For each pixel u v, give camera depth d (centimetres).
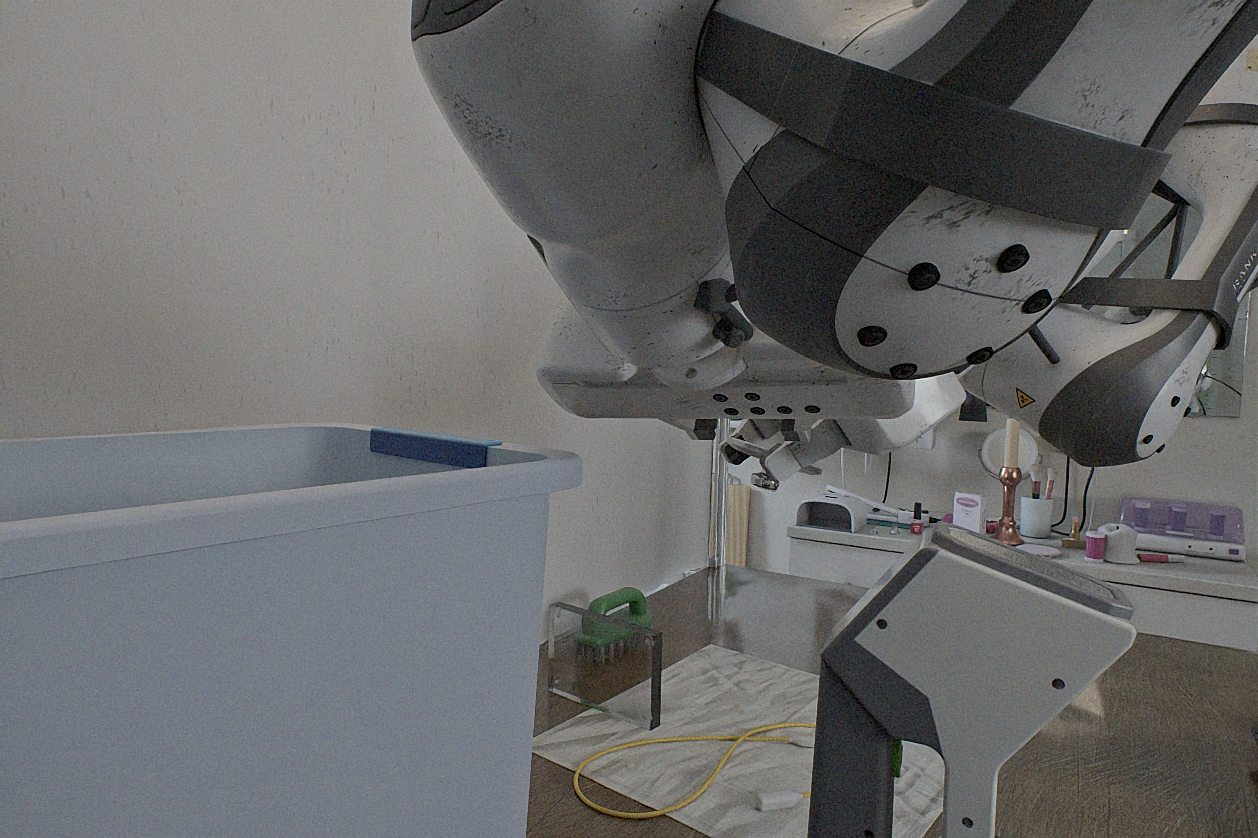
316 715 29.9
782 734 81.0
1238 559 168.5
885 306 19.0
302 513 28.2
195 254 63.1
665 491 134.1
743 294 21.7
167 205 60.8
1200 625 155.3
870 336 19.7
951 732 43.3
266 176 68.4
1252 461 183.9
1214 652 108.3
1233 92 53.8
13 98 52.5
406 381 83.3
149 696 25.3
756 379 39.7
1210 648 109.8
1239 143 53.1
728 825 65.0
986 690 42.4
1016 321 20.2
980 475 214.2
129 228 58.6
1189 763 77.4
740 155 21.2
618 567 122.3
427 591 33.3
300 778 29.7
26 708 22.9
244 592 27.3
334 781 30.8
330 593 29.8
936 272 18.1
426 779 34.3
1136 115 16.7
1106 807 69.3
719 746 78.3
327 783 30.6
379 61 77.3
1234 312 52.6
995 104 16.1
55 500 42.7
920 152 16.5
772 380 39.4
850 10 19.5
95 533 23.4
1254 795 71.9
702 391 41.4
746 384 40.1
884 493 227.7
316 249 72.7
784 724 82.6
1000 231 17.7
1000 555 43.6
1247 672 101.4
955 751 43.3
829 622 117.0
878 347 20.3
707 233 29.5
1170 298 52.7
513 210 27.5
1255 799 71.2
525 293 99.5
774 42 19.6
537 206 26.4
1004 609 41.8
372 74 76.5
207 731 26.9
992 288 18.8
